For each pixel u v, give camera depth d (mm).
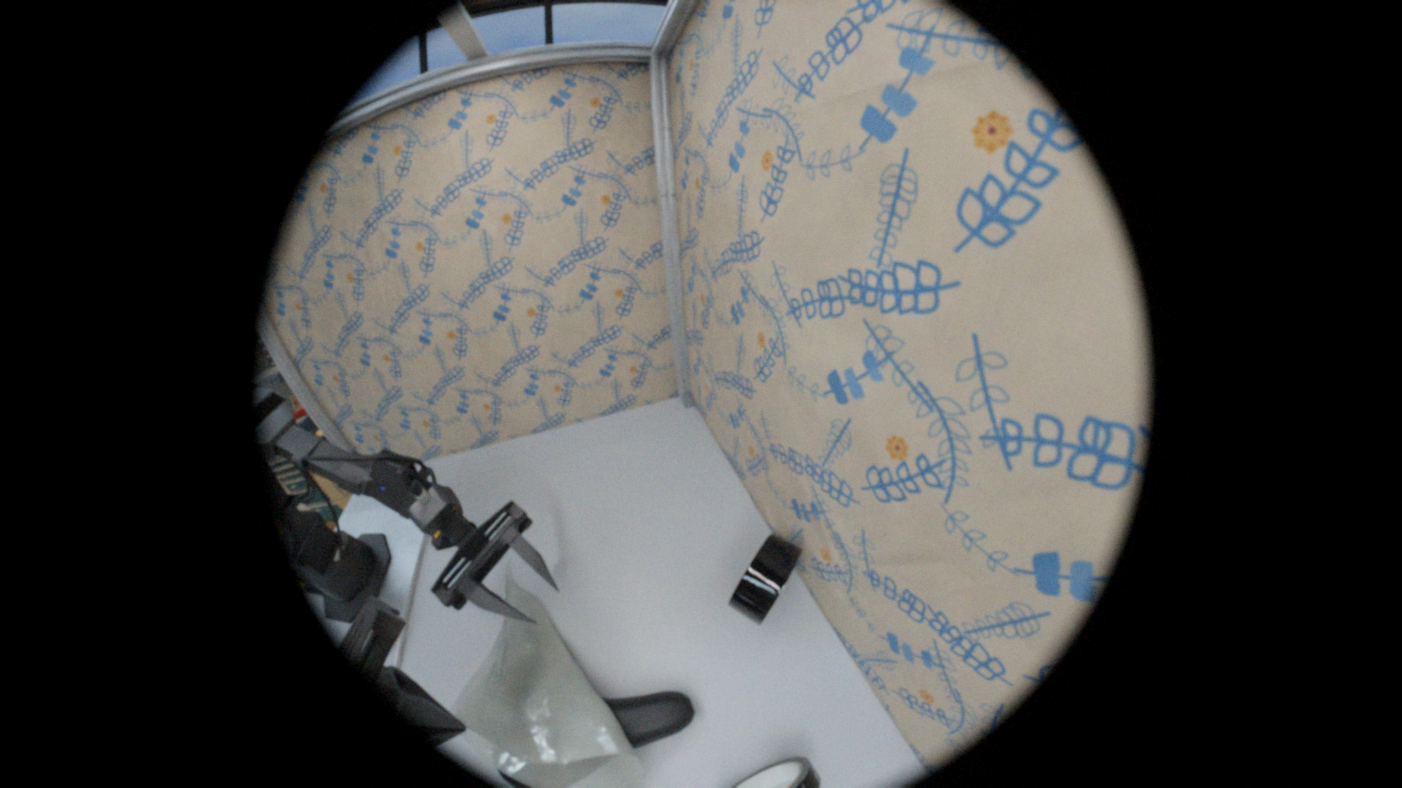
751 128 209
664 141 401
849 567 232
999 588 87
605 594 332
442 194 310
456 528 218
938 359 124
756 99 184
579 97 319
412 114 206
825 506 261
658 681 233
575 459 565
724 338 421
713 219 347
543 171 371
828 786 107
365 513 353
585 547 396
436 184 296
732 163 261
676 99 332
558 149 360
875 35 73
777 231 232
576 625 288
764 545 295
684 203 432
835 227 169
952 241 98
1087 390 52
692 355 622
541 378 575
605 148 389
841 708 183
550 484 505
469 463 540
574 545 397
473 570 210
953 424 121
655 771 138
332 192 187
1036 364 73
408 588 260
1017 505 84
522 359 535
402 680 70
